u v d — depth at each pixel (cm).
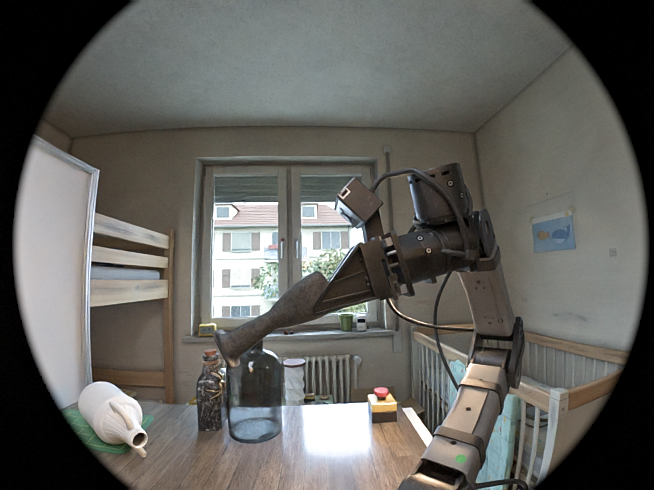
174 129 197.5
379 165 206.6
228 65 139.4
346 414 76.2
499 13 104.7
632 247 96.4
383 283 29.7
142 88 149.3
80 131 183.9
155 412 74.4
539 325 153.6
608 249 109.8
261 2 103.1
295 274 200.1
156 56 126.3
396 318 190.8
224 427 68.6
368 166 220.6
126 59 124.1
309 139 204.7
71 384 72.1
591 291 119.2
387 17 112.8
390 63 142.7
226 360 30.6
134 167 191.7
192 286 187.5
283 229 203.3
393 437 63.1
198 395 67.2
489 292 41.4
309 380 184.2
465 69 145.1
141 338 178.2
